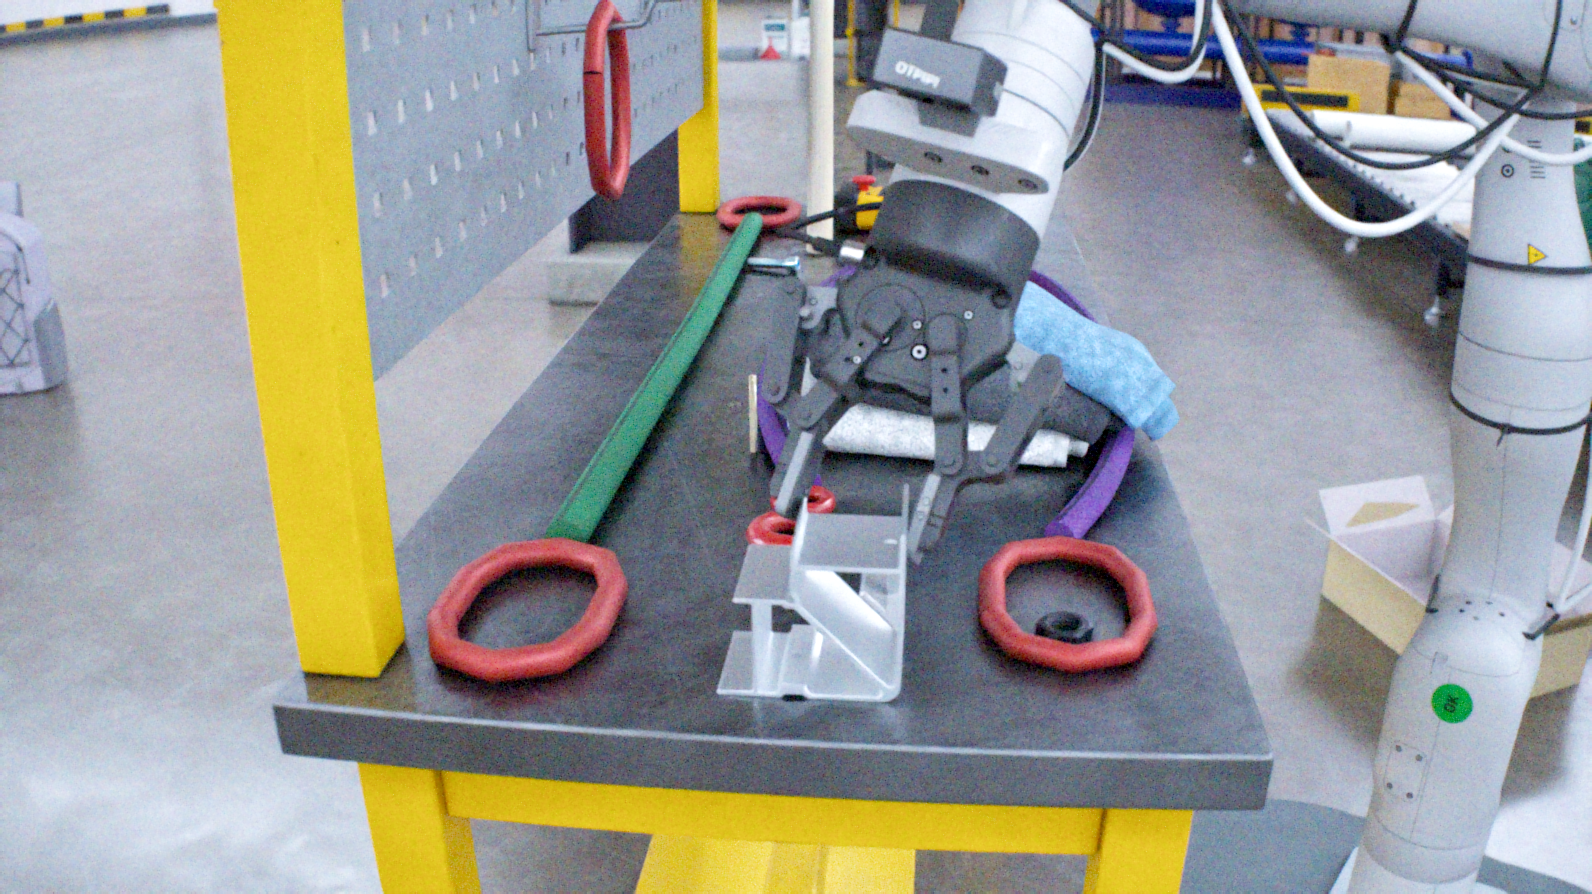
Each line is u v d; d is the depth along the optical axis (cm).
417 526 76.2
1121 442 83.6
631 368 102.3
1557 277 72.8
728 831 62.9
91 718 184.6
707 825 62.9
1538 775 170.9
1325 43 686.6
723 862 135.0
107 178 622.1
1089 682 60.9
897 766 56.8
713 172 152.2
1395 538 223.8
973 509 78.6
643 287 123.9
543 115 87.7
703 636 64.9
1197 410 306.7
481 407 307.9
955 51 50.3
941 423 59.8
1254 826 117.4
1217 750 55.5
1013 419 59.2
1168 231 480.8
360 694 59.6
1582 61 65.2
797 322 62.4
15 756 174.0
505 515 77.7
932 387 59.8
